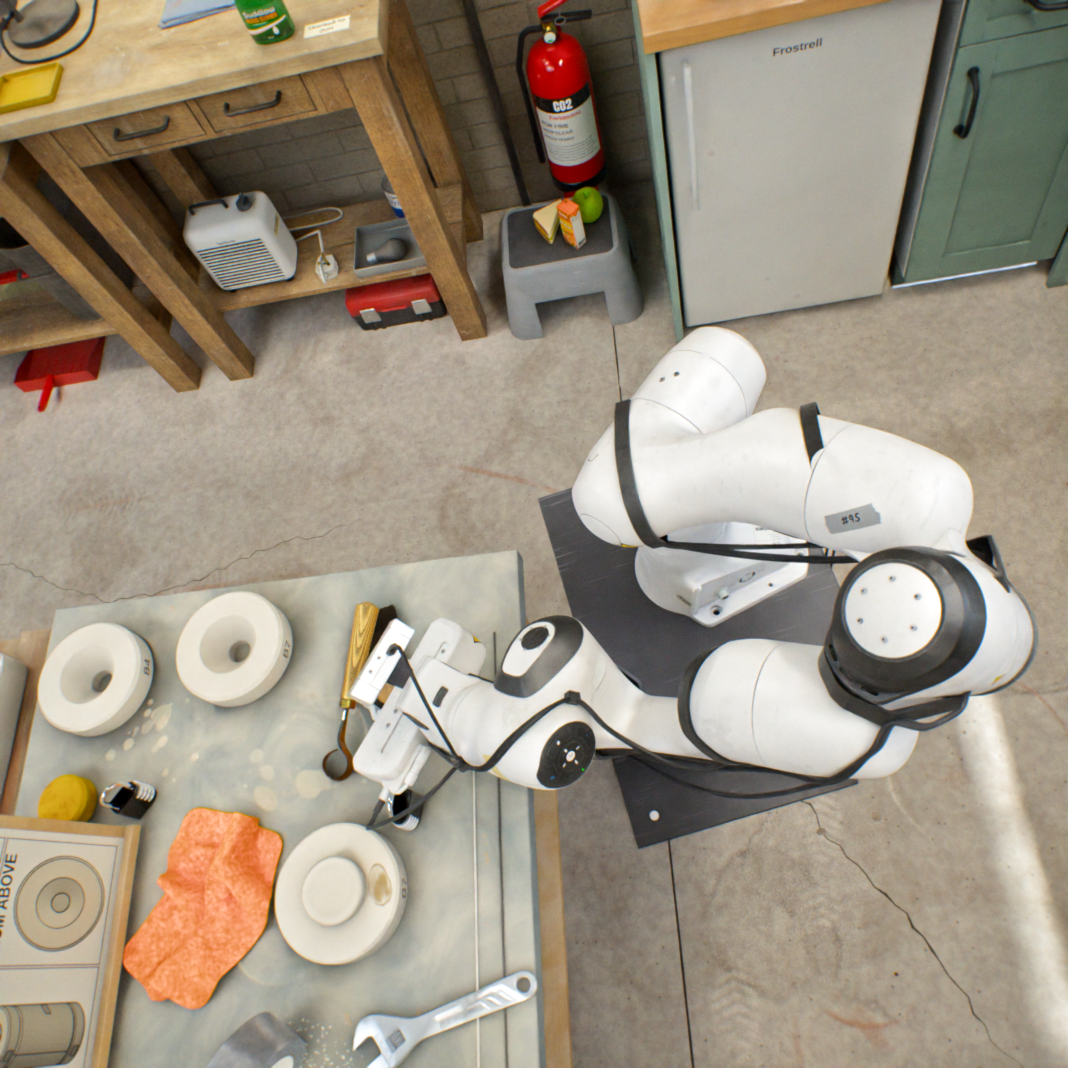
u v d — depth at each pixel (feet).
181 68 5.653
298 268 7.945
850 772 2.343
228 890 3.564
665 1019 5.525
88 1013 3.415
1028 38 5.227
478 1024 3.193
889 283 7.444
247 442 8.159
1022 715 5.831
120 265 8.120
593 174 7.746
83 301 7.972
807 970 5.477
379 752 3.339
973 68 5.377
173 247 8.469
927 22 5.161
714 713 2.565
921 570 2.095
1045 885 5.404
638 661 3.875
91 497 8.269
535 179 8.428
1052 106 5.683
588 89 7.103
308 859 3.468
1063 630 6.000
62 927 3.442
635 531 2.862
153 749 3.932
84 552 8.015
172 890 3.554
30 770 4.016
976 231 6.629
